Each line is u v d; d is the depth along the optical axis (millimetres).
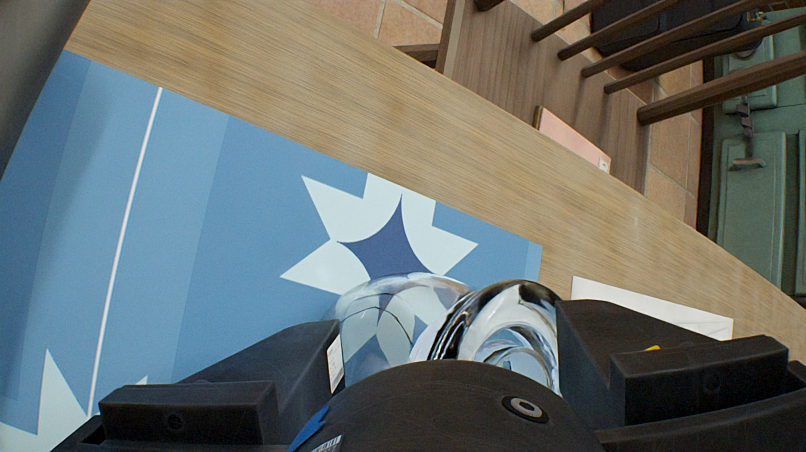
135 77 197
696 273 412
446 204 277
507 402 82
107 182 191
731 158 1796
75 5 148
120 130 194
